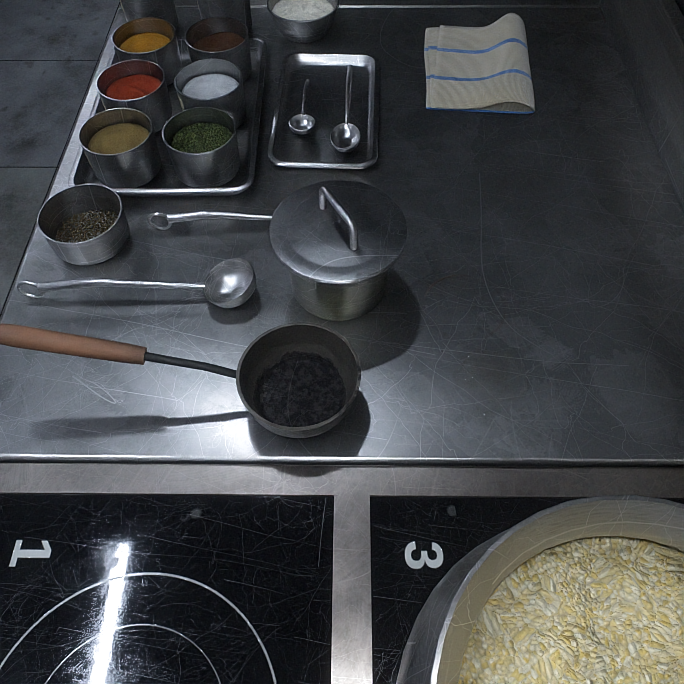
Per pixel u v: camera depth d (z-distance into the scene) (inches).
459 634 14.08
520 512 21.56
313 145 32.08
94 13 100.88
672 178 30.21
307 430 21.54
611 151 31.74
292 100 34.13
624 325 25.85
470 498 21.85
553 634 15.49
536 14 38.73
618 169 31.00
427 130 32.77
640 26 33.63
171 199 30.11
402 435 23.19
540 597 15.92
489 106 33.65
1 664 19.10
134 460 22.87
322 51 36.77
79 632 19.59
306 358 24.79
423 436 23.16
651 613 15.82
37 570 20.63
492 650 15.28
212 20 34.50
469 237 28.60
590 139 32.26
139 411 23.84
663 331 25.67
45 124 85.60
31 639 19.49
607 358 24.98
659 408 23.73
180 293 26.96
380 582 20.33
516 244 28.34
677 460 22.58
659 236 28.53
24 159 81.71
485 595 14.77
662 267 27.53
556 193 30.12
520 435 23.15
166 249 28.35
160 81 32.40
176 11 39.27
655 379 24.43
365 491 22.04
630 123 32.92
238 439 23.16
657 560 16.38
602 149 31.83
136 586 20.33
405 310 26.35
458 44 36.51
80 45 95.94
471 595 14.37
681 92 29.44
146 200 30.09
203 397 24.15
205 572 20.55
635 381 24.39
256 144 30.96
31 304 26.69
